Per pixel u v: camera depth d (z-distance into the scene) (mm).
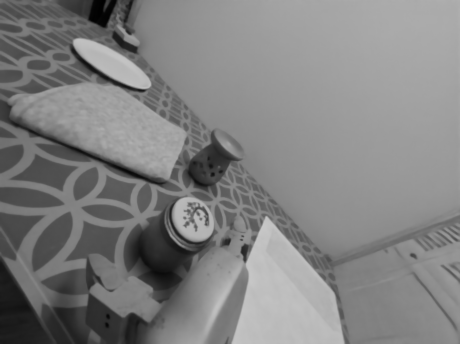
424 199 454
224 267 116
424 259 997
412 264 1021
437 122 409
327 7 444
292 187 600
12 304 563
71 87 307
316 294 418
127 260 209
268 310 295
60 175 223
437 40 378
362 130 475
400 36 401
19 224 170
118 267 198
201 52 624
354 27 431
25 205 182
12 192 182
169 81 716
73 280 168
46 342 559
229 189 481
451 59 376
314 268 497
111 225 223
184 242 186
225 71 602
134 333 103
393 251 1178
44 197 197
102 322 105
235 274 113
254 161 639
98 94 337
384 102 441
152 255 206
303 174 573
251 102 590
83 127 261
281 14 491
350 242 561
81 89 316
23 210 178
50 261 167
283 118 557
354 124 480
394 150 456
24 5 425
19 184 190
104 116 307
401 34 399
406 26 393
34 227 175
